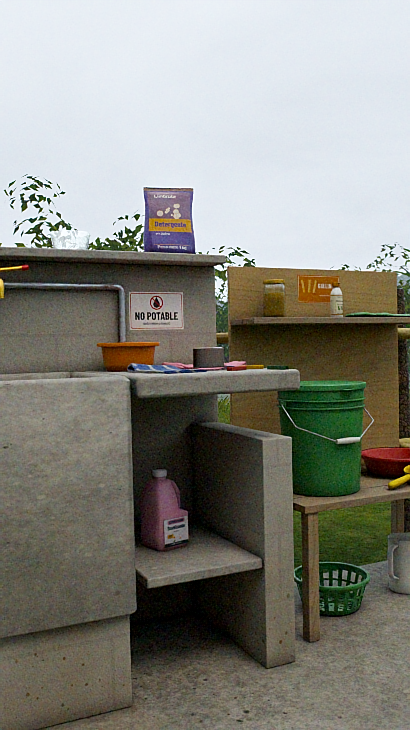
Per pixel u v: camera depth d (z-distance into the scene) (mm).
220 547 2089
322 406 2214
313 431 2228
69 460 1671
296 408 2246
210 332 2439
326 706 1754
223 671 1964
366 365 2800
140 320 2325
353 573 2786
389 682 1870
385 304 2837
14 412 1613
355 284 2770
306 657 2040
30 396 1629
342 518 3794
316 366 2694
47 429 1647
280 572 1984
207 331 2434
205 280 2428
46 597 1651
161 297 2357
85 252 2148
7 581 1611
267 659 1970
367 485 2403
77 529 1682
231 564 1928
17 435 1617
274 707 1757
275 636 1980
